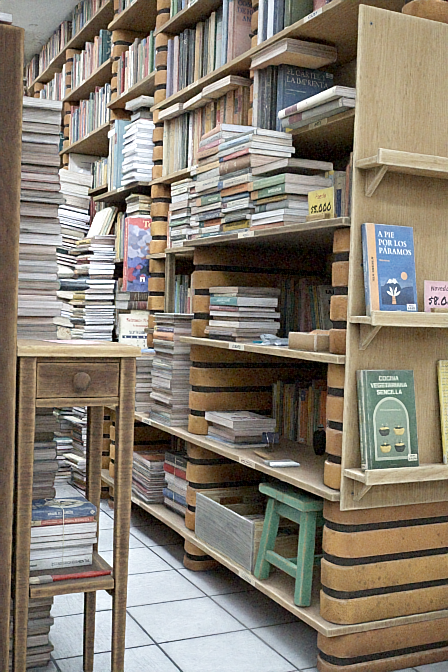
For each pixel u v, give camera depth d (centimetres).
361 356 199.4
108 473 375.1
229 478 286.5
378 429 197.0
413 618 211.5
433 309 200.0
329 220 202.0
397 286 197.7
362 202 197.5
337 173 248.7
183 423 301.9
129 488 181.0
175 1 356.7
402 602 209.9
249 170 247.1
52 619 205.8
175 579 274.8
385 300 195.6
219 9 326.3
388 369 203.1
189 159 344.4
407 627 211.1
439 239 208.2
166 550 306.9
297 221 227.8
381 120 198.8
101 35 467.6
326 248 273.5
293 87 275.0
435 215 207.3
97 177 489.5
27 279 199.7
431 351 208.8
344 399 198.5
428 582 214.4
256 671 207.2
